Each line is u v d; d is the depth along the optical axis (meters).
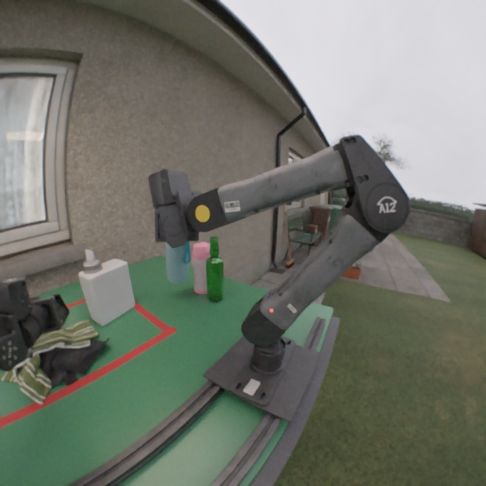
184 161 1.370
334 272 0.236
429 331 1.363
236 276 2.293
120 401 0.261
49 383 0.227
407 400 0.767
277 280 2.772
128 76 0.799
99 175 0.872
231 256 2.156
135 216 1.129
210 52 1.163
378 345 1.368
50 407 0.183
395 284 2.501
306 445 0.674
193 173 1.474
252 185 0.248
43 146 0.607
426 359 1.046
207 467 0.170
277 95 1.990
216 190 0.275
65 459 0.104
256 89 1.874
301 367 0.343
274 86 1.769
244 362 0.362
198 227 0.302
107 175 0.913
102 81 0.686
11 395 0.148
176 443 0.205
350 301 2.148
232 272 2.231
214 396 0.293
